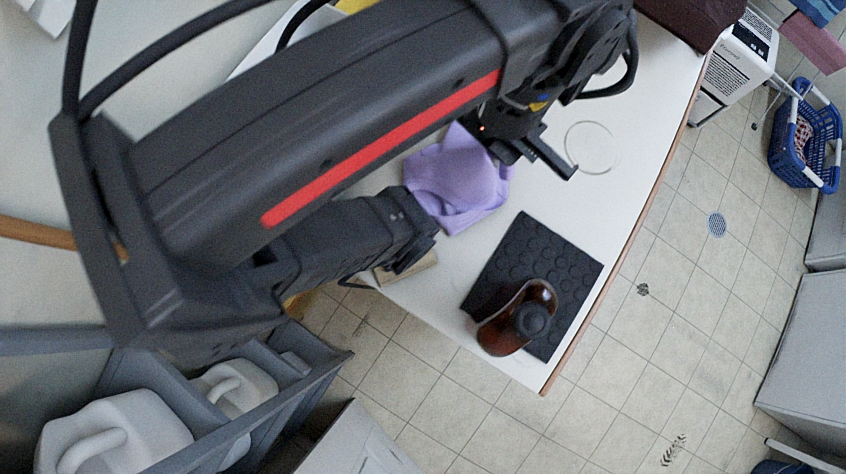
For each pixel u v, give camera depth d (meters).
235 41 0.459
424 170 0.517
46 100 0.259
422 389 1.344
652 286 1.405
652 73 0.594
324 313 1.400
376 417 1.325
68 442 0.317
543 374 0.504
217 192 0.115
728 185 1.483
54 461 0.276
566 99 0.284
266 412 0.606
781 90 1.384
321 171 0.134
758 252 1.422
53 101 0.268
